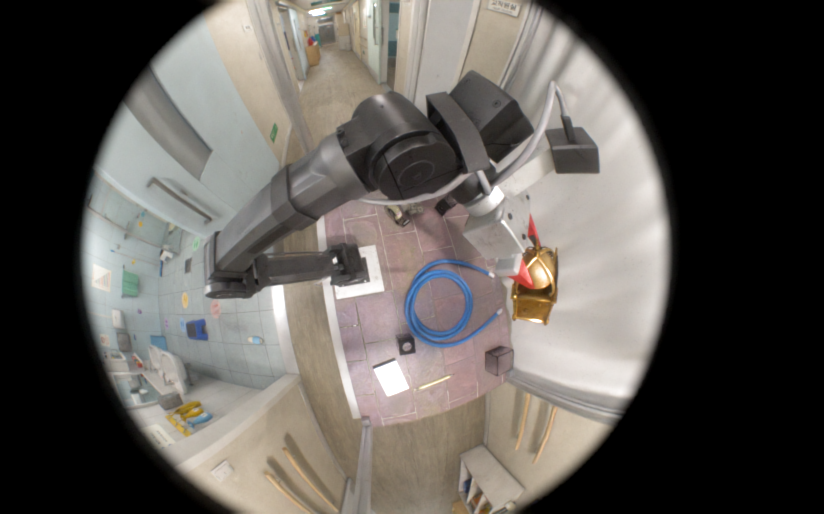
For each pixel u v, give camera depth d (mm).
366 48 2039
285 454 393
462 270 551
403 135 78
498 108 66
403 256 564
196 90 225
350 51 3358
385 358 479
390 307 522
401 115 80
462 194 148
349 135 94
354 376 461
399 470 750
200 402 472
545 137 71
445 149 84
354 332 501
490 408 883
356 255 403
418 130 76
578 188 180
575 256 219
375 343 492
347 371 468
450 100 89
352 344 491
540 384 276
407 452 846
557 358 244
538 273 154
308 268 316
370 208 610
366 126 91
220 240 143
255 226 119
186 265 1305
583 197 171
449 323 505
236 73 483
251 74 664
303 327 1195
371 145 89
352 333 500
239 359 1081
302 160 113
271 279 262
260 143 1002
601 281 139
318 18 2728
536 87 154
